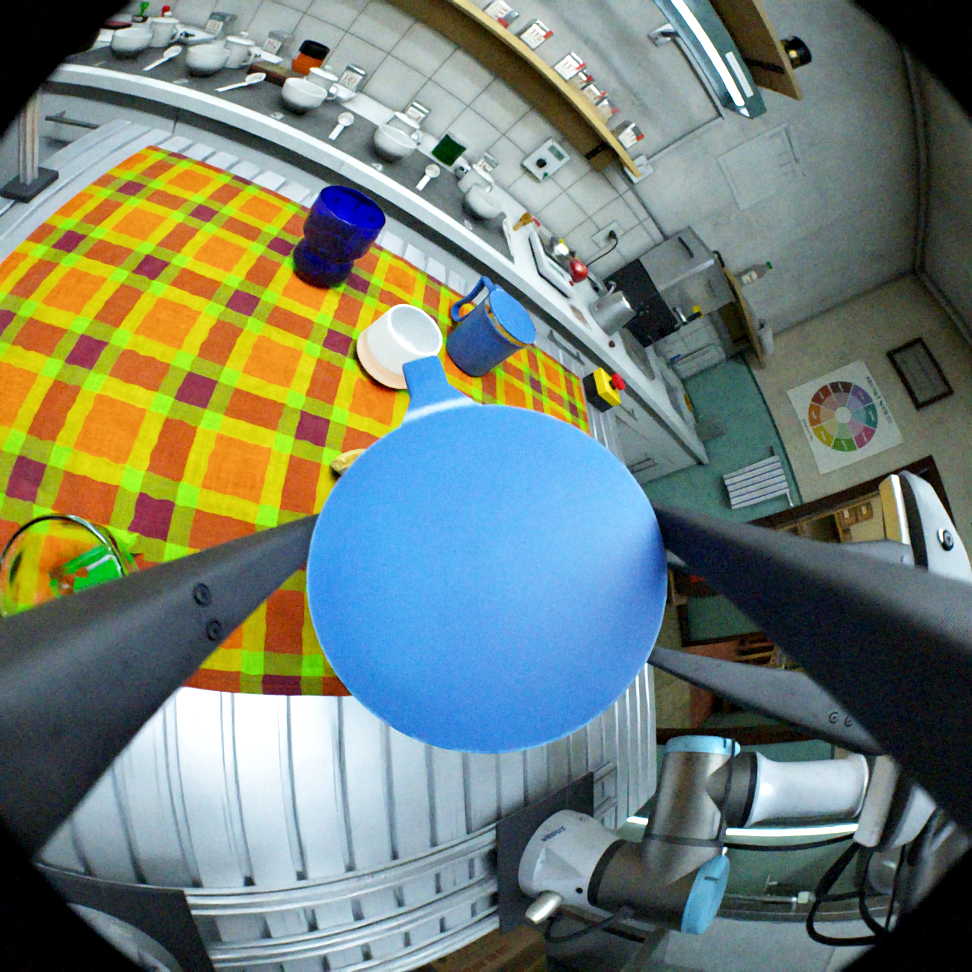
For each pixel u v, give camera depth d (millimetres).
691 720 2716
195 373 225
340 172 452
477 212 649
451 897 186
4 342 84
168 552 180
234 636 197
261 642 209
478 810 266
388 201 543
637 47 444
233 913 76
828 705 57
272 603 226
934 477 760
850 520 1924
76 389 142
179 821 109
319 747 205
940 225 433
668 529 76
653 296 1081
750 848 177
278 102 350
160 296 206
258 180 308
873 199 606
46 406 121
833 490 1179
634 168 738
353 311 370
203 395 228
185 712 150
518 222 892
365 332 341
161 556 176
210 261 248
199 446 217
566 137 763
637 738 495
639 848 213
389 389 375
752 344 1465
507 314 412
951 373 687
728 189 842
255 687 193
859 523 1963
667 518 77
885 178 489
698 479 1758
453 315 482
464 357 451
